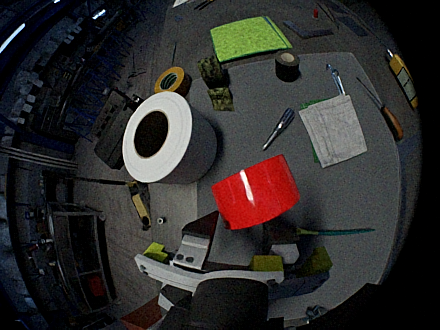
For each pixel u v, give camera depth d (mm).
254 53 248
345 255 73
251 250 183
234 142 247
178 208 279
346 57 114
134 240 1473
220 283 56
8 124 1282
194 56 358
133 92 2175
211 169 259
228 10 340
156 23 2796
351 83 116
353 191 104
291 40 207
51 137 2901
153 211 311
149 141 266
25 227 1618
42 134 2607
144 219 1330
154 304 640
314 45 171
